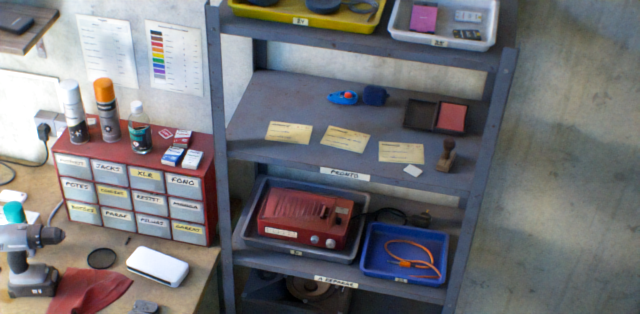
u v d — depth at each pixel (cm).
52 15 204.1
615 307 228.8
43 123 230.2
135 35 206.0
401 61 191.4
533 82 186.3
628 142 190.8
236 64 204.2
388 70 194.0
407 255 203.7
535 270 226.8
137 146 206.6
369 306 240.6
